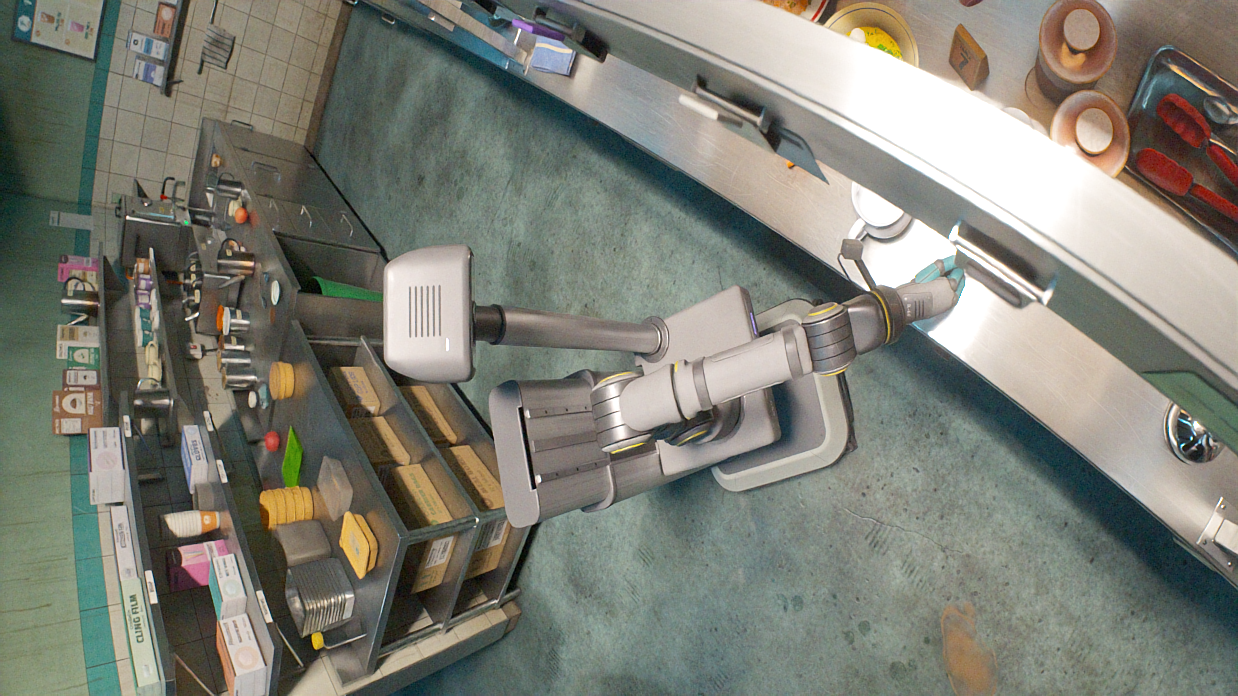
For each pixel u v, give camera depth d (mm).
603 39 328
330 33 3789
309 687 1613
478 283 2706
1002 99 676
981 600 1360
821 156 267
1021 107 660
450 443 2496
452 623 2118
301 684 1603
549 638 2364
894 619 1511
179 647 1422
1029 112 653
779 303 1780
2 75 2156
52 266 2263
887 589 1531
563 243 2365
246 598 1508
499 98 2662
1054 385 633
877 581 1551
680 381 674
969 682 1360
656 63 306
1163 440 539
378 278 3068
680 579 1974
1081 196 146
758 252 1829
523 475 881
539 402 928
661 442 1206
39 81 2349
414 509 1934
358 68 3675
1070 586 1211
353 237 3016
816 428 1460
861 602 1577
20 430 1527
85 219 2747
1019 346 664
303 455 2067
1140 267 134
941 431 1458
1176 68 521
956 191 171
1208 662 956
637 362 1250
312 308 2304
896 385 1544
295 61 3675
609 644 2162
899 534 1519
